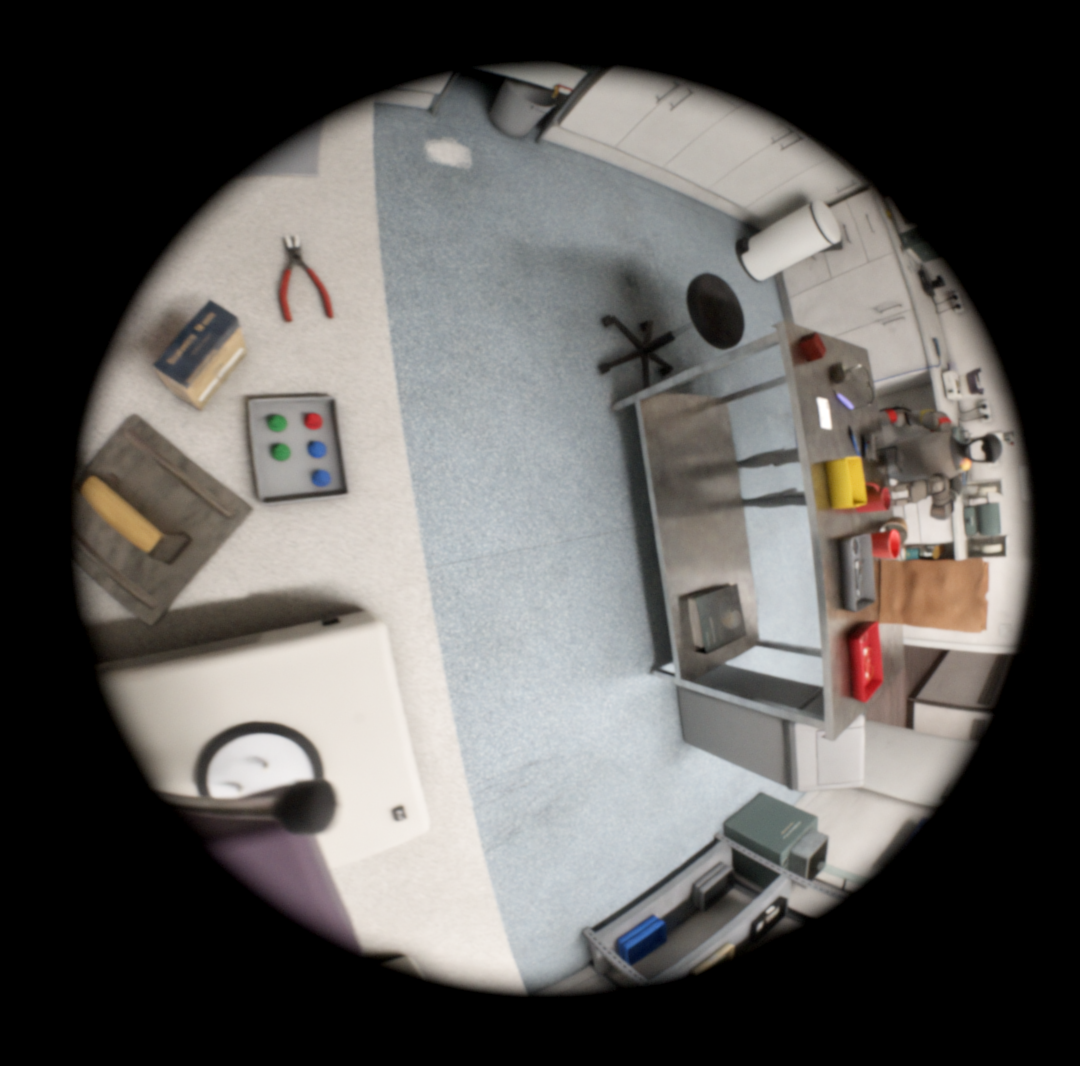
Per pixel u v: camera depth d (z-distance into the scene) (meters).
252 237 0.500
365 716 0.466
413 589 0.601
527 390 1.762
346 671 0.460
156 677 0.362
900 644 1.582
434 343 1.562
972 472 2.460
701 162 2.072
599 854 1.830
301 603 0.525
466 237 1.648
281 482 0.517
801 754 1.560
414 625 0.598
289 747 0.420
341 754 0.449
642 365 2.002
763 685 1.923
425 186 1.561
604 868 1.841
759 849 2.075
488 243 1.700
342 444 0.543
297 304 0.534
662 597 2.103
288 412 0.524
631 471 2.040
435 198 1.582
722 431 2.109
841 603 1.288
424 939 0.563
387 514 0.587
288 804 0.189
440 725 0.609
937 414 1.452
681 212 2.393
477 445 1.633
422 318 1.542
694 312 1.536
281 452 0.508
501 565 1.659
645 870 1.972
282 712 0.422
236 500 0.486
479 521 1.621
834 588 1.265
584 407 1.912
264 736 0.408
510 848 1.606
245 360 0.500
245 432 0.499
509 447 1.704
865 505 1.339
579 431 1.891
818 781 1.546
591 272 1.982
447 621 1.536
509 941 1.567
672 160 2.049
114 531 0.411
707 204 2.546
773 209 2.534
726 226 2.639
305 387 0.538
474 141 1.684
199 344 0.395
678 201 2.389
